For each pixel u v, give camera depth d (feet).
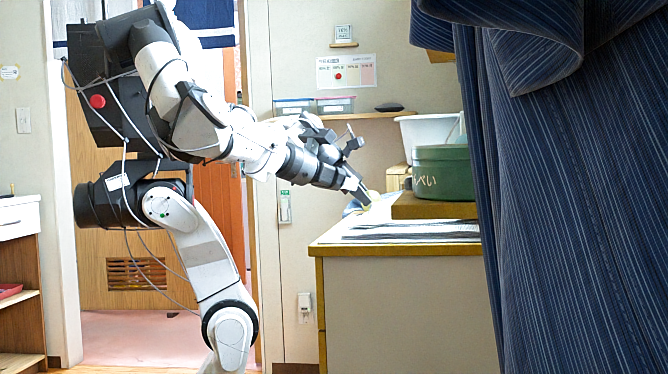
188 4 9.272
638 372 0.791
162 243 13.408
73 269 10.506
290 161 4.990
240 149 4.425
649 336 0.783
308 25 9.183
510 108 1.031
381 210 5.108
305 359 9.587
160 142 4.247
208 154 4.230
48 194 10.154
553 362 0.901
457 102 8.888
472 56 1.210
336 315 4.240
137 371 10.094
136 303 13.602
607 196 0.860
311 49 9.202
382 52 9.022
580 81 0.930
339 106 8.683
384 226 4.633
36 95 10.057
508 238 1.023
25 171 10.197
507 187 1.035
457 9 0.875
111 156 13.427
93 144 13.467
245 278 15.757
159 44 4.328
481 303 4.060
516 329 0.968
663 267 0.777
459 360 4.114
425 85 8.949
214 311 5.301
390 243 4.153
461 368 4.116
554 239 0.937
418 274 4.119
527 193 0.992
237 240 15.701
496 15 0.849
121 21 4.432
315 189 9.354
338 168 5.209
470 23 0.871
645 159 0.812
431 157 2.491
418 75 8.956
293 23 9.220
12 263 10.156
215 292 5.338
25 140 10.154
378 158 9.150
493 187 1.195
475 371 4.101
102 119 4.922
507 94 1.039
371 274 4.175
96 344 11.559
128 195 5.182
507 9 0.839
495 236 1.196
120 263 13.621
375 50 9.038
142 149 5.083
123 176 5.130
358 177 5.675
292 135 5.599
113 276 14.636
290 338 9.604
